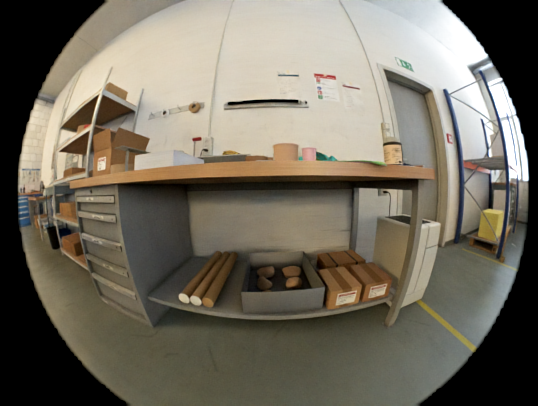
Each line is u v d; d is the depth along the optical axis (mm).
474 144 1286
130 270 563
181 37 1238
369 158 1317
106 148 606
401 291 577
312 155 527
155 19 1188
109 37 1053
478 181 1318
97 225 582
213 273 917
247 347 599
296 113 1300
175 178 510
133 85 1270
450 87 1241
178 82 1279
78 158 1308
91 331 279
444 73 1227
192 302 660
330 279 745
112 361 200
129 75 1258
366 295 647
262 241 1353
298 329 735
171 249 978
